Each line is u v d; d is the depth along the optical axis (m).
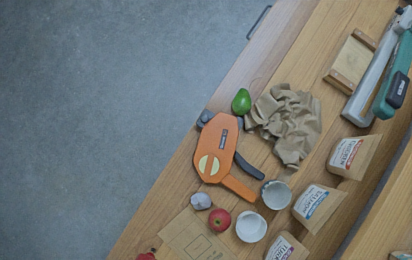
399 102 0.641
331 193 0.696
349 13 0.866
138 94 1.719
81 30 1.734
